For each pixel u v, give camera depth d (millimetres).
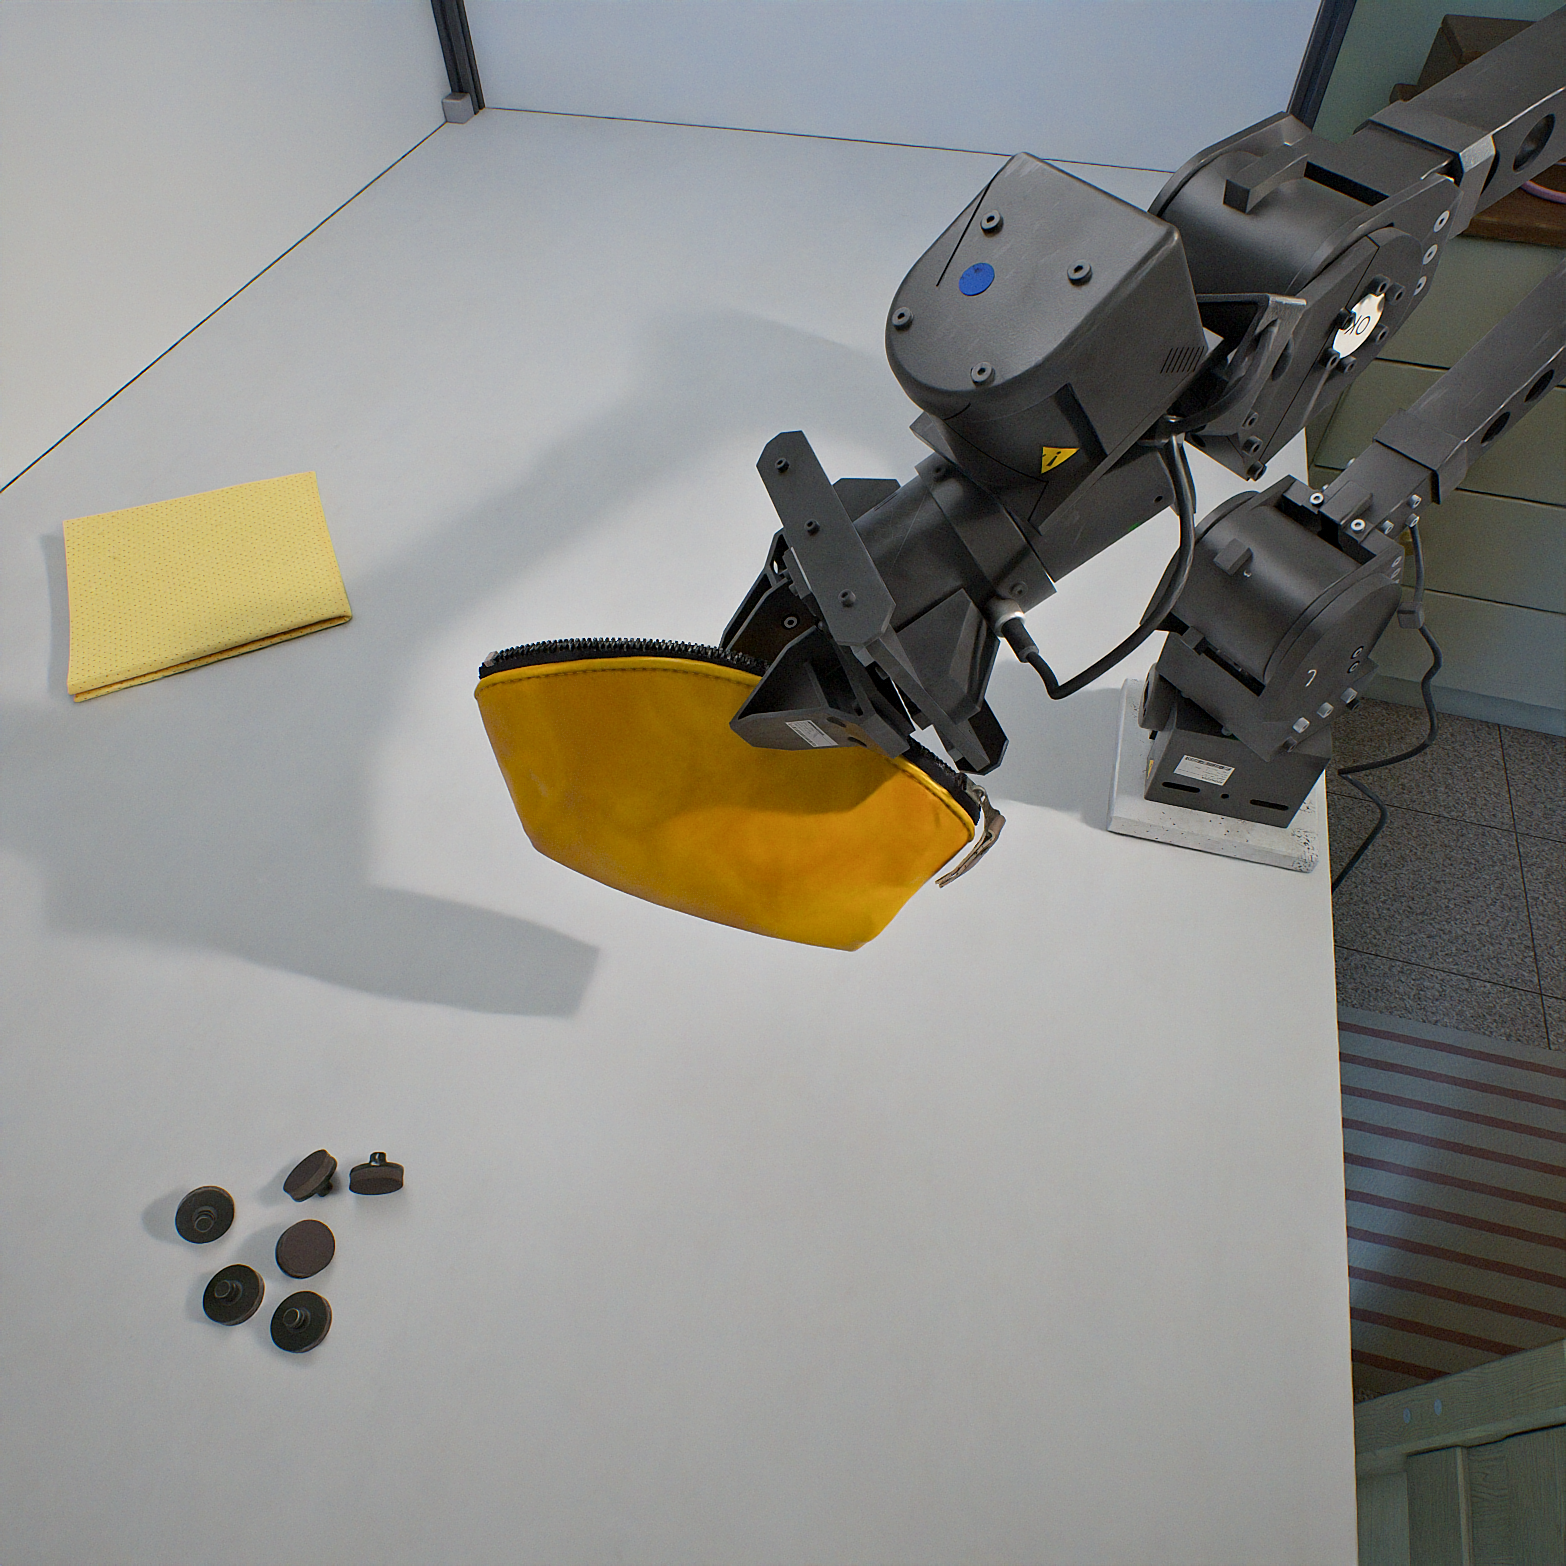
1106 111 1184
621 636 742
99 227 900
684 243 1117
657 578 780
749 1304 471
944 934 588
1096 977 570
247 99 1026
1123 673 711
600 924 596
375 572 790
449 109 1330
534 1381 453
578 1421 443
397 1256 486
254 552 789
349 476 867
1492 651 1727
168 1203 502
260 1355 461
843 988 569
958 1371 453
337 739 686
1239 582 492
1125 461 315
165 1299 475
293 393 948
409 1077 541
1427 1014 1524
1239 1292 470
